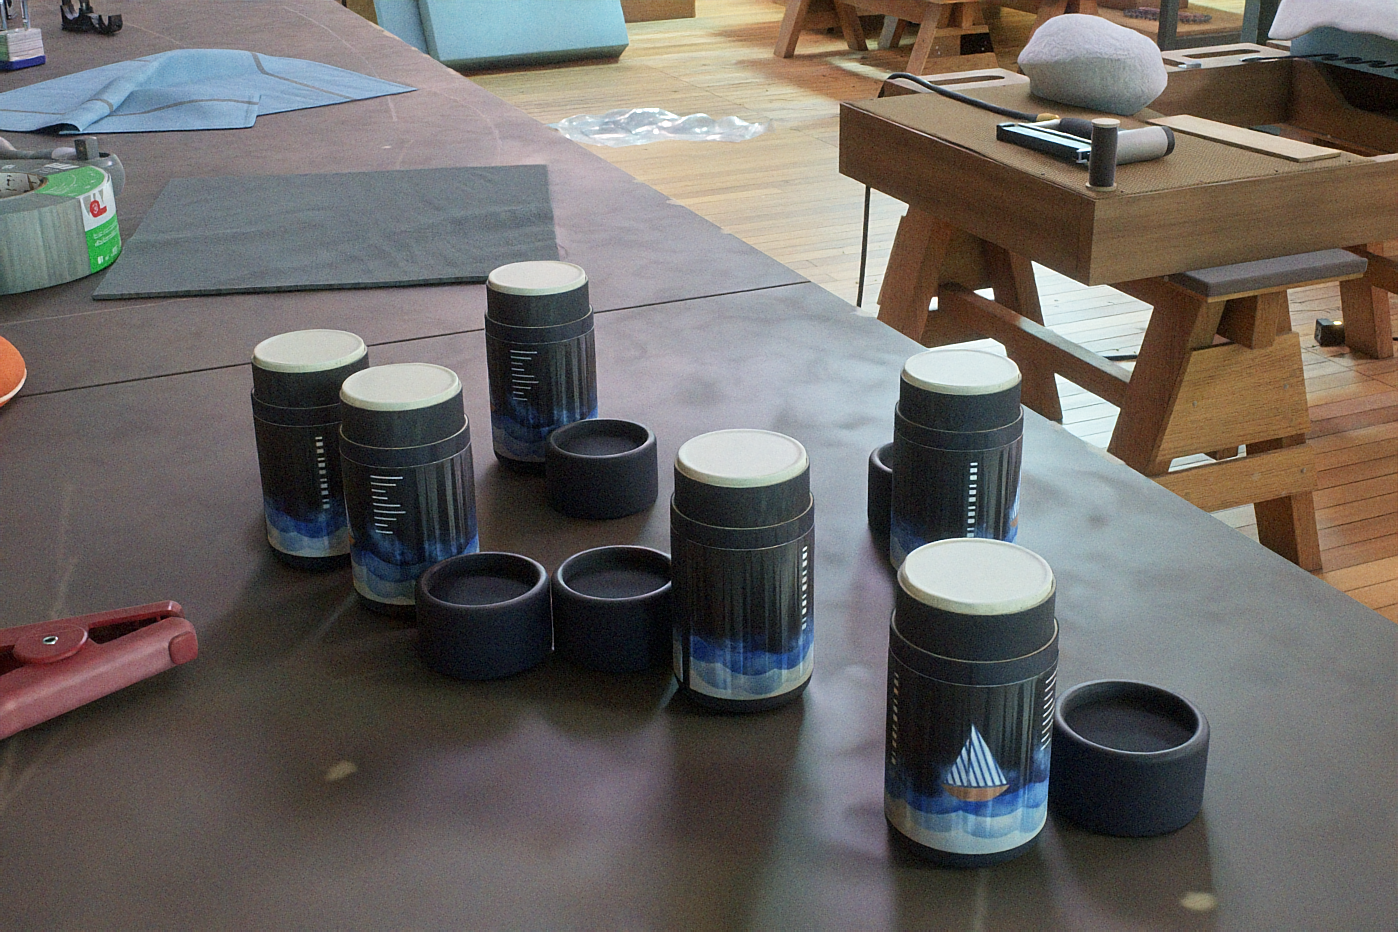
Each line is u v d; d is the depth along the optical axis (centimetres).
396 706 54.9
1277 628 58.7
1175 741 48.4
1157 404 234.0
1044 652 44.4
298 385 60.7
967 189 239.0
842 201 454.3
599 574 58.3
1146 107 289.0
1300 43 297.3
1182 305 231.6
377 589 59.5
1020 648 44.1
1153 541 65.0
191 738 53.3
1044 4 582.6
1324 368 333.5
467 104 141.7
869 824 48.6
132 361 85.2
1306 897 45.3
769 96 582.4
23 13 159.9
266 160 124.4
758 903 45.4
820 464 72.2
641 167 492.3
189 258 100.5
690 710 54.4
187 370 83.9
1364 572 254.3
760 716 54.0
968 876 46.4
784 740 52.7
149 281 96.4
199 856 47.7
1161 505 67.9
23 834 48.8
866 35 691.5
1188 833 48.0
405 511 58.1
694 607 52.8
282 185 116.2
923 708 44.9
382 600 59.6
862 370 82.5
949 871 46.6
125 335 88.9
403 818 49.2
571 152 125.3
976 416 57.9
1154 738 48.6
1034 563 45.6
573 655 56.7
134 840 48.4
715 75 618.3
